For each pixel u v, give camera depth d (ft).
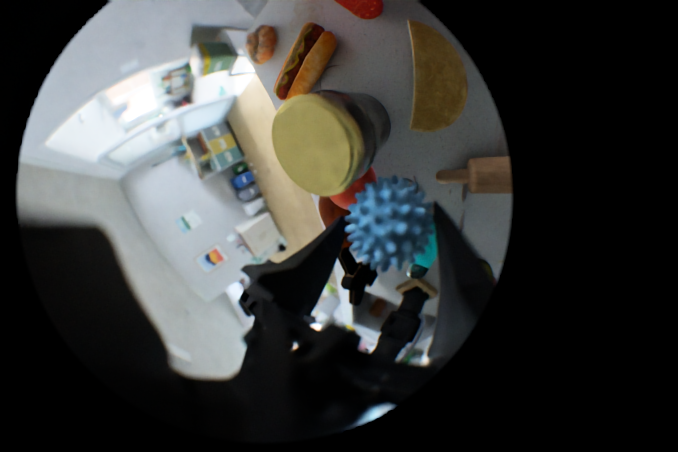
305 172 0.389
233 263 9.369
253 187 8.832
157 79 6.442
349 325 1.888
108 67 0.837
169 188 7.286
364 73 0.389
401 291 0.639
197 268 8.116
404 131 0.395
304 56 0.445
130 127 9.170
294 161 0.401
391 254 0.172
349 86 0.487
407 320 0.358
